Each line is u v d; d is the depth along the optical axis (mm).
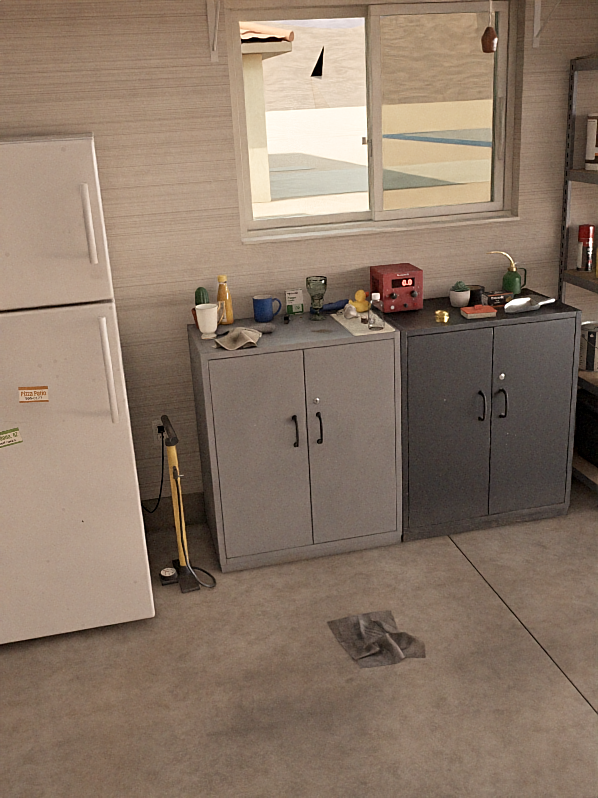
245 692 2586
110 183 3121
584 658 2656
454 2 3272
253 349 2981
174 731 2441
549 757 2271
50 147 2360
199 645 2824
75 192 2413
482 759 2277
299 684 2609
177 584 3192
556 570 3147
